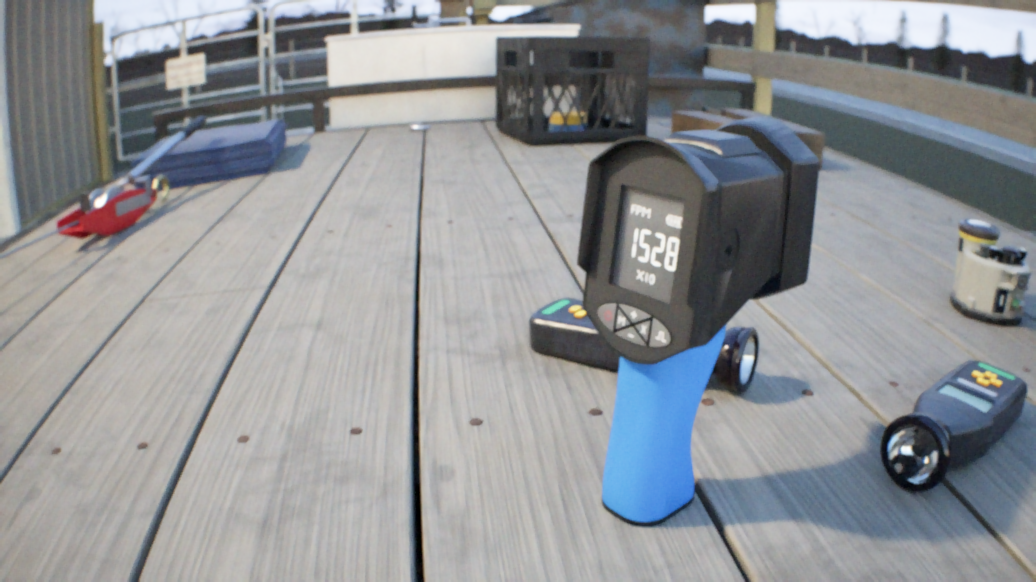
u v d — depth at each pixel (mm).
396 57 2198
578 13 3865
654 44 4030
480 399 594
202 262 937
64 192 4465
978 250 778
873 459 520
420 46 2198
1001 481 487
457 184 1350
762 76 3579
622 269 411
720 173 364
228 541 417
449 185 1343
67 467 472
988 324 777
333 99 2212
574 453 525
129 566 383
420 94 2272
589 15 3882
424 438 538
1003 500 466
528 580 405
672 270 386
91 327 729
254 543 418
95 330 721
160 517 440
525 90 1713
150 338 699
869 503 470
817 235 1083
